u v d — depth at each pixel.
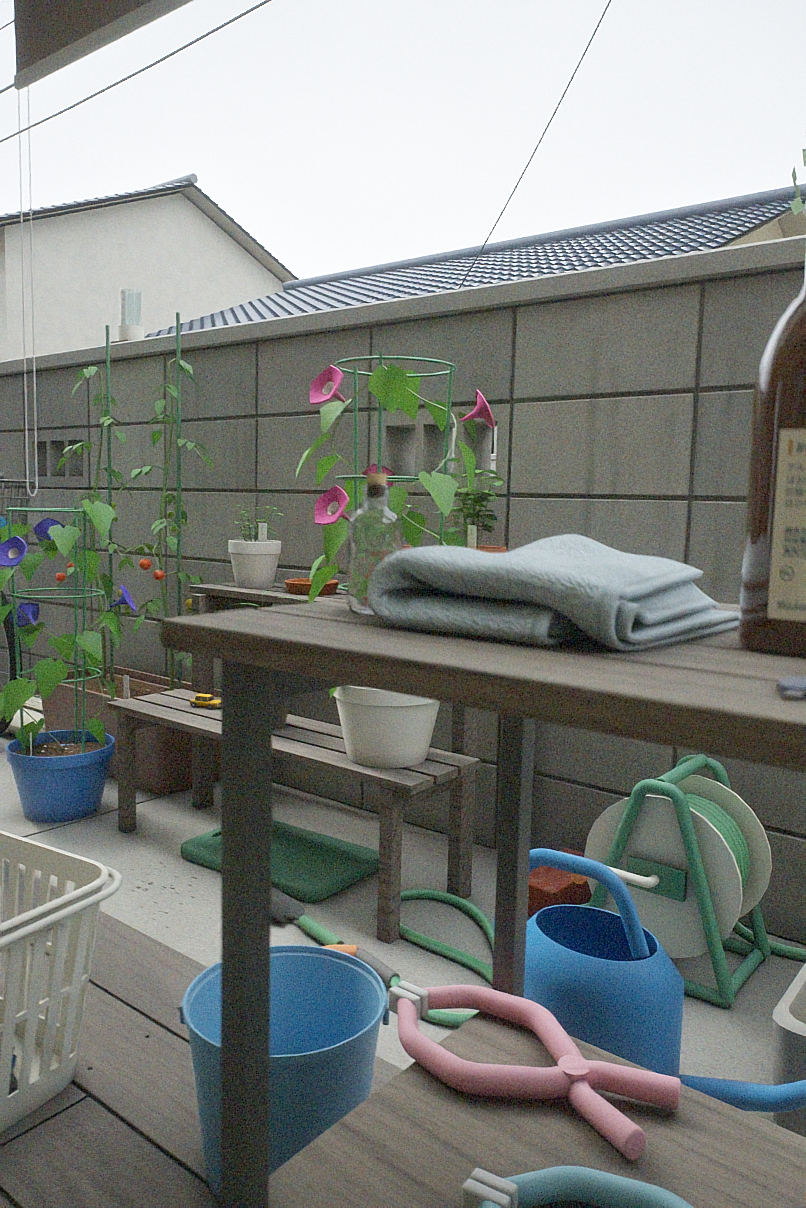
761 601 0.505
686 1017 1.368
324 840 1.971
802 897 1.598
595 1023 1.098
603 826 1.524
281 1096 0.917
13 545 1.984
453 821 1.732
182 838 2.037
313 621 0.595
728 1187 0.663
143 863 1.893
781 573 0.494
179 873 1.847
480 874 1.878
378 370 1.472
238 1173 0.611
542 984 1.141
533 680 0.417
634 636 0.492
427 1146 0.698
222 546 2.515
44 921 1.052
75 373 2.906
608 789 1.828
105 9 1.526
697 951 1.436
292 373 2.295
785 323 0.498
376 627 0.574
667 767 1.739
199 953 1.525
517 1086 0.747
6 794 2.305
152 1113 1.119
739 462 1.611
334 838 1.985
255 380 2.384
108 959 1.488
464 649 0.496
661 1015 1.093
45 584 3.114
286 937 1.588
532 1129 0.720
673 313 1.667
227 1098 0.613
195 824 2.125
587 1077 0.752
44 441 3.097
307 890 1.724
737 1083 1.053
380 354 1.495
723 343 1.614
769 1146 0.707
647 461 1.719
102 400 2.553
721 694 0.392
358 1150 0.692
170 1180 1.011
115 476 2.574
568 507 1.831
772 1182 0.669
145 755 2.331
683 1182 0.667
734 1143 0.709
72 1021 1.147
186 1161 1.040
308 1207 0.635
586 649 0.506
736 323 1.598
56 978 1.108
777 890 1.625
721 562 1.644
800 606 0.489
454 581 0.543
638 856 1.488
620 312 1.731
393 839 1.553
